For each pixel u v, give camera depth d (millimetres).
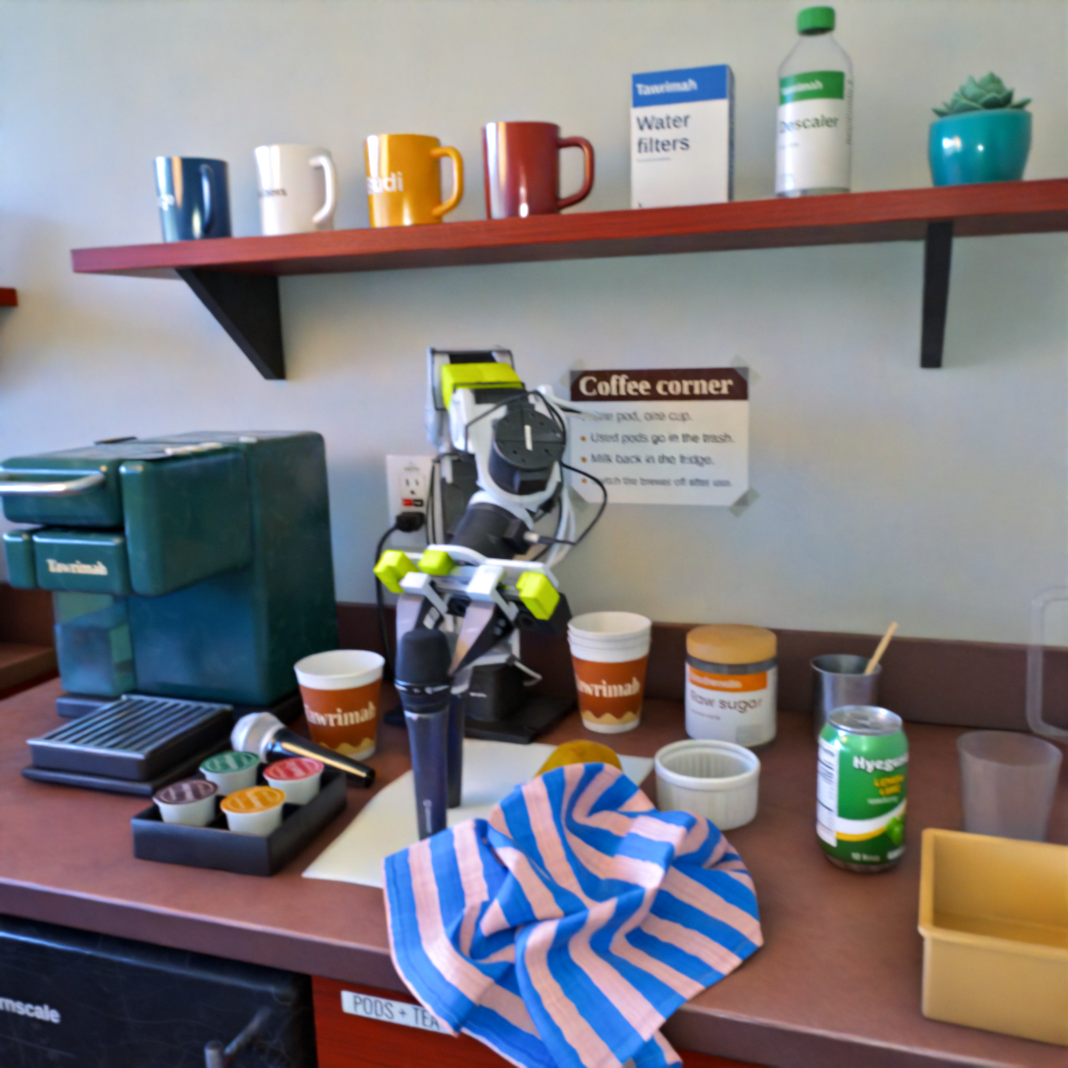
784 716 1121
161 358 1343
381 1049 744
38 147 1346
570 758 883
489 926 679
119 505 928
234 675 1098
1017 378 1015
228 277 1170
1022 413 1019
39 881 814
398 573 879
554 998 650
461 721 904
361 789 966
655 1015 636
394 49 1164
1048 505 1026
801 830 861
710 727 1023
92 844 873
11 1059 891
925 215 834
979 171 871
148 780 961
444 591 857
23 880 816
